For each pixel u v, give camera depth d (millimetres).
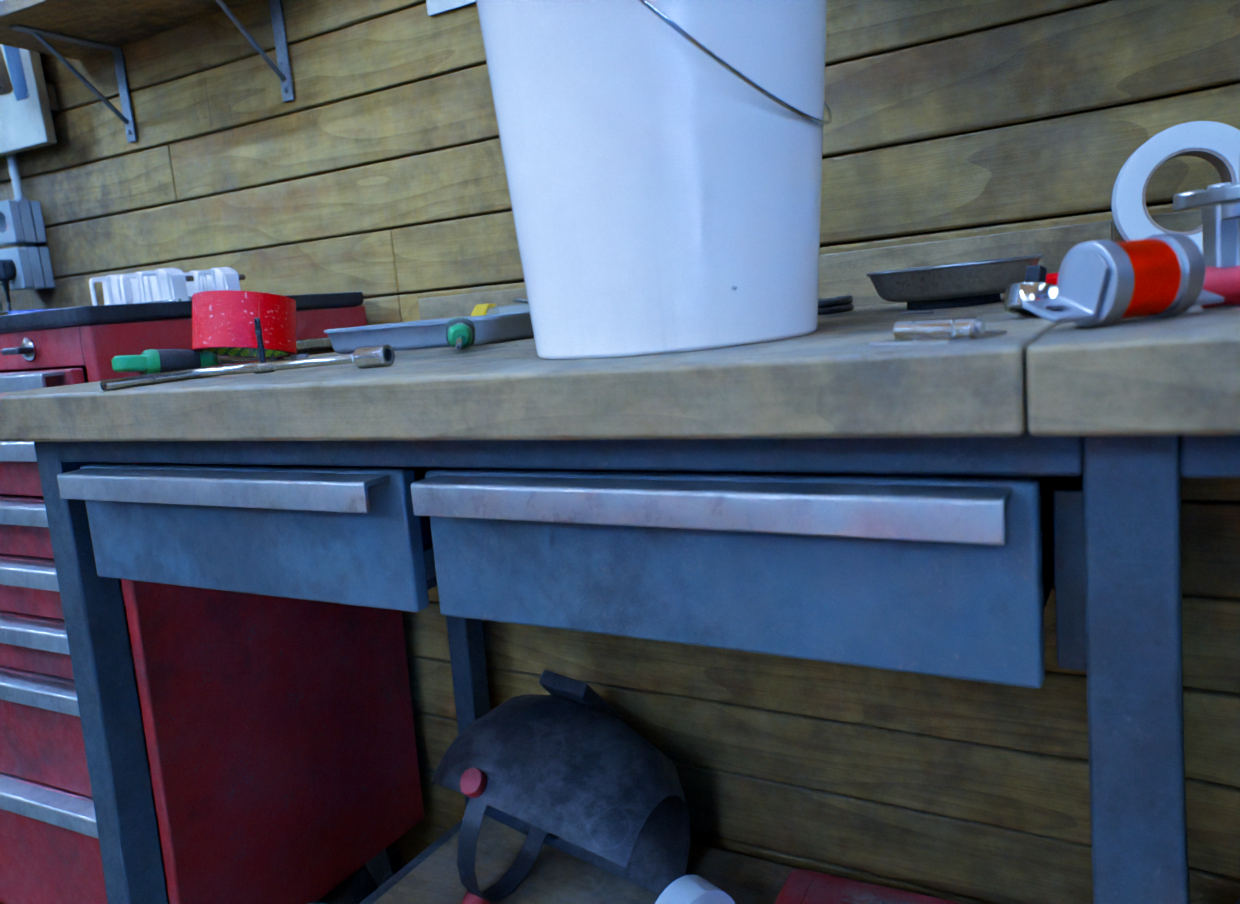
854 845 1245
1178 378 402
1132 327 459
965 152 1043
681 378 521
